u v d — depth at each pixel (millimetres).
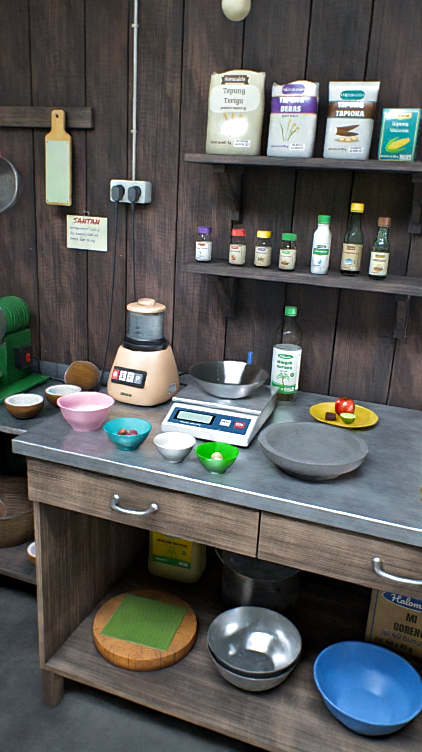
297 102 1591
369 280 1583
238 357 1948
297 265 1804
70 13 1845
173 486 1319
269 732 1489
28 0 1886
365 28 1580
